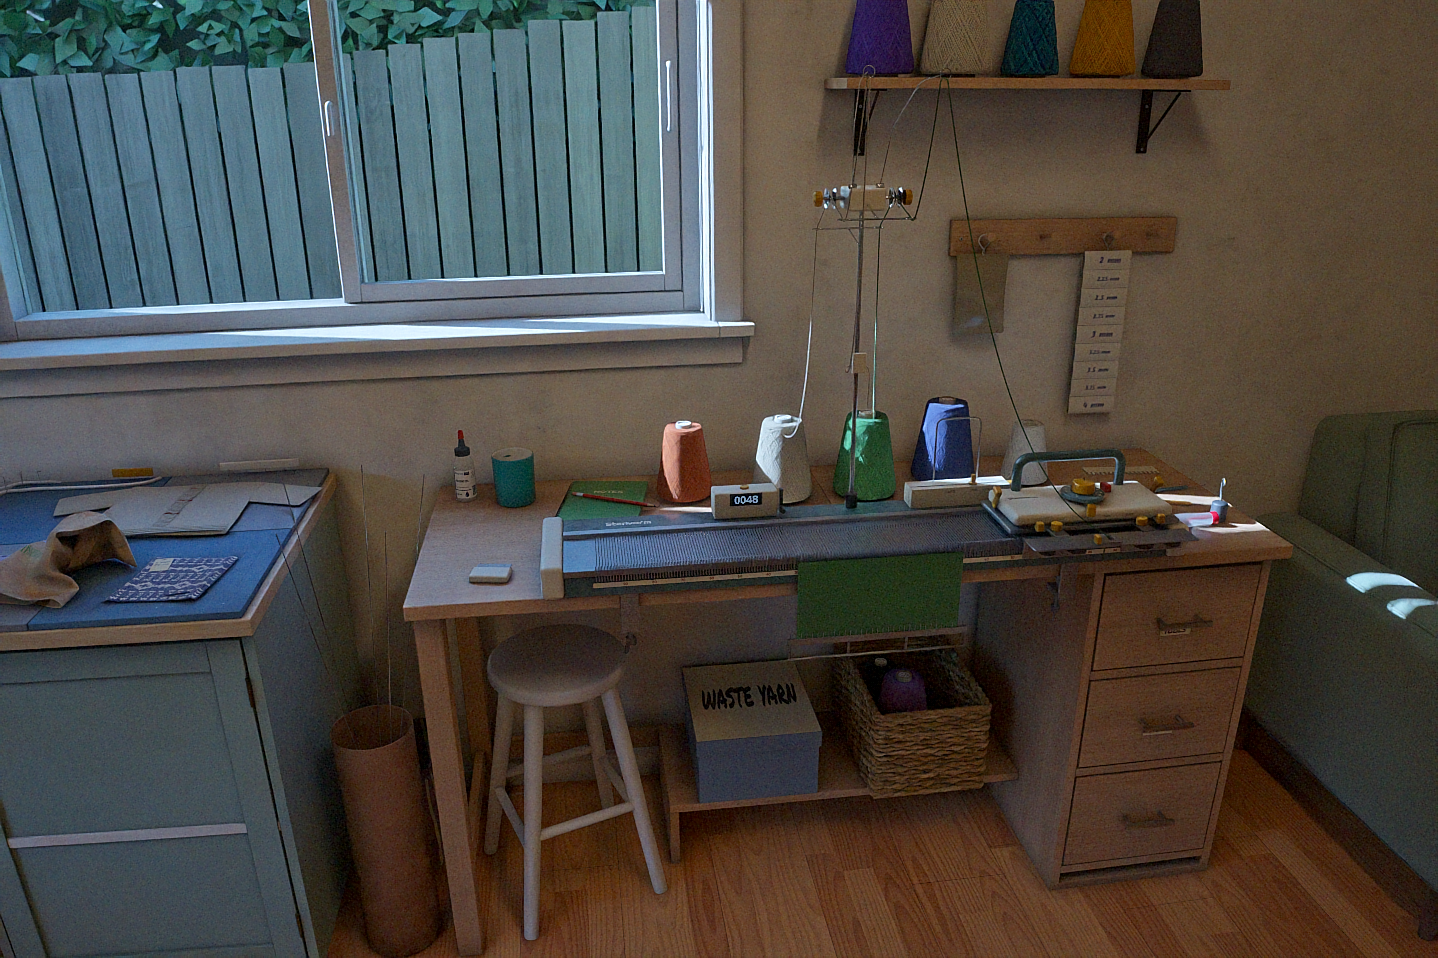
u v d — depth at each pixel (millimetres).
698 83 1924
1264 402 2271
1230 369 2232
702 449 1961
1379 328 2244
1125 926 1926
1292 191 2107
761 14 1863
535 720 1837
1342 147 2088
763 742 2030
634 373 2067
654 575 1609
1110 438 2253
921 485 1817
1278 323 2208
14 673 1489
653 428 2112
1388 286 2211
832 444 2174
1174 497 1979
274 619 1625
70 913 1653
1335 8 1985
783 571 1644
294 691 1708
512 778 2348
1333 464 2161
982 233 2040
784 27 1876
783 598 2287
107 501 1855
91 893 1644
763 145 1945
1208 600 1822
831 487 2049
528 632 2008
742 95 1898
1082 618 1828
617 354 2037
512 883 2061
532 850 1883
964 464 2023
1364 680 1928
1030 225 2046
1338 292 2201
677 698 2343
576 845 2166
